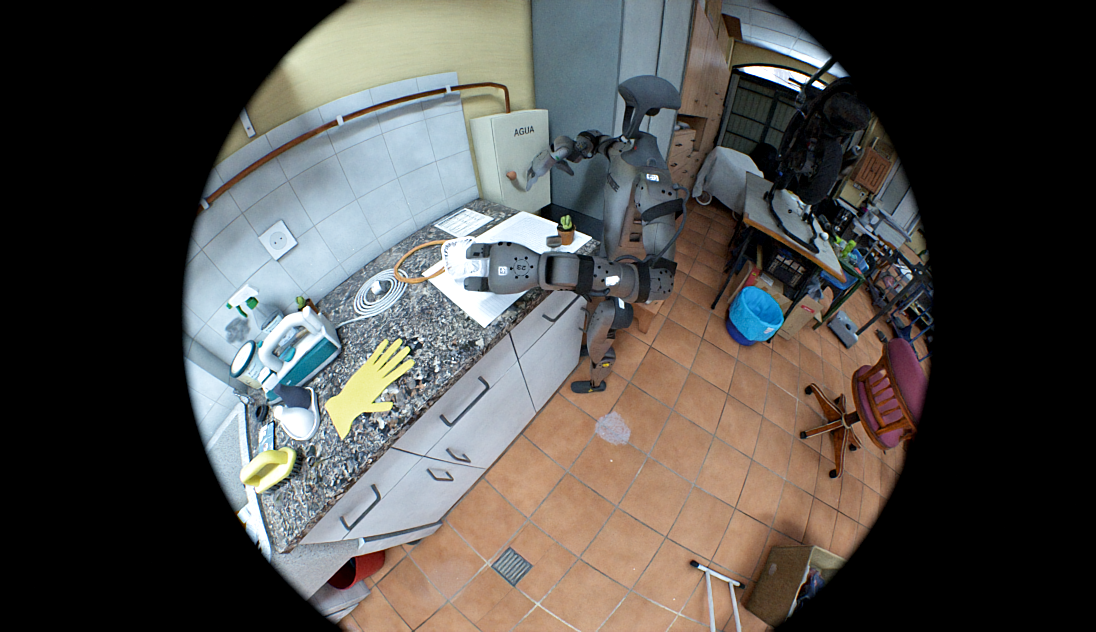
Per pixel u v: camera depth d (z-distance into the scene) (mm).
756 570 566
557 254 340
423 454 470
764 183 1772
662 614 531
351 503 308
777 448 960
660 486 940
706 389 1248
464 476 758
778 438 995
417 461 460
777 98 1887
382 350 434
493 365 552
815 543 538
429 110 523
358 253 594
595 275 344
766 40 1213
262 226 306
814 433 880
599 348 874
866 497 557
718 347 1430
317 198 408
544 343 745
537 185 943
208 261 198
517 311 501
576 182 970
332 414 334
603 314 732
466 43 449
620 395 1259
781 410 1101
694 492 899
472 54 491
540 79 692
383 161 513
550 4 427
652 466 1007
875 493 538
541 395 1020
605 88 602
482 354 456
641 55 589
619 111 710
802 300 1190
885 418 490
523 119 686
